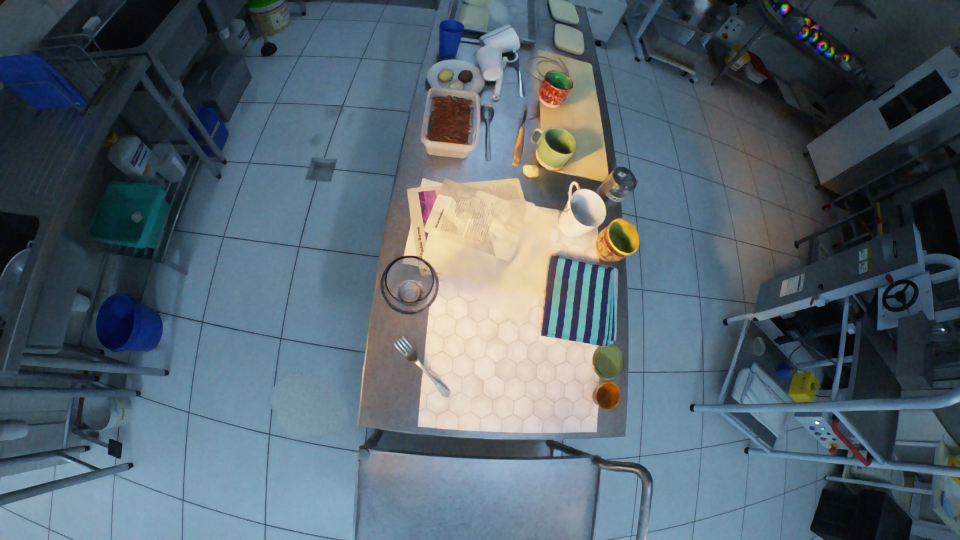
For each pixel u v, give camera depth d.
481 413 0.710
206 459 1.235
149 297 1.399
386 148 1.871
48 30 0.718
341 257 1.651
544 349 0.773
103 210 1.151
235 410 1.341
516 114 0.967
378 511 0.644
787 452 1.356
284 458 1.321
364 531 0.623
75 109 0.756
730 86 2.783
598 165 0.957
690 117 2.437
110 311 1.175
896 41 1.875
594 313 0.782
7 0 0.538
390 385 0.700
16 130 0.686
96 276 1.248
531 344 0.772
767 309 1.467
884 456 0.824
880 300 0.863
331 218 1.701
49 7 0.687
